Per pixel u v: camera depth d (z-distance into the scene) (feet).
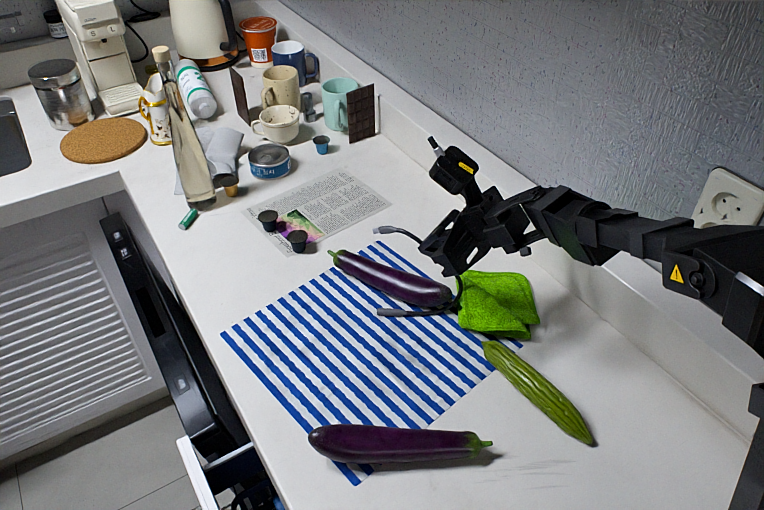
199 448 2.844
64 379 4.893
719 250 1.270
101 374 5.072
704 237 1.400
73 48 4.710
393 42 4.093
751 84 2.115
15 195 3.820
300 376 2.731
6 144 4.807
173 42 5.440
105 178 4.008
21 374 4.649
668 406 2.588
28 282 4.235
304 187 3.836
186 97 4.506
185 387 2.967
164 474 5.273
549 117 3.051
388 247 3.389
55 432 5.167
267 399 2.644
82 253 4.326
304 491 2.326
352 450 2.302
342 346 2.858
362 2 4.257
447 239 2.366
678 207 2.572
